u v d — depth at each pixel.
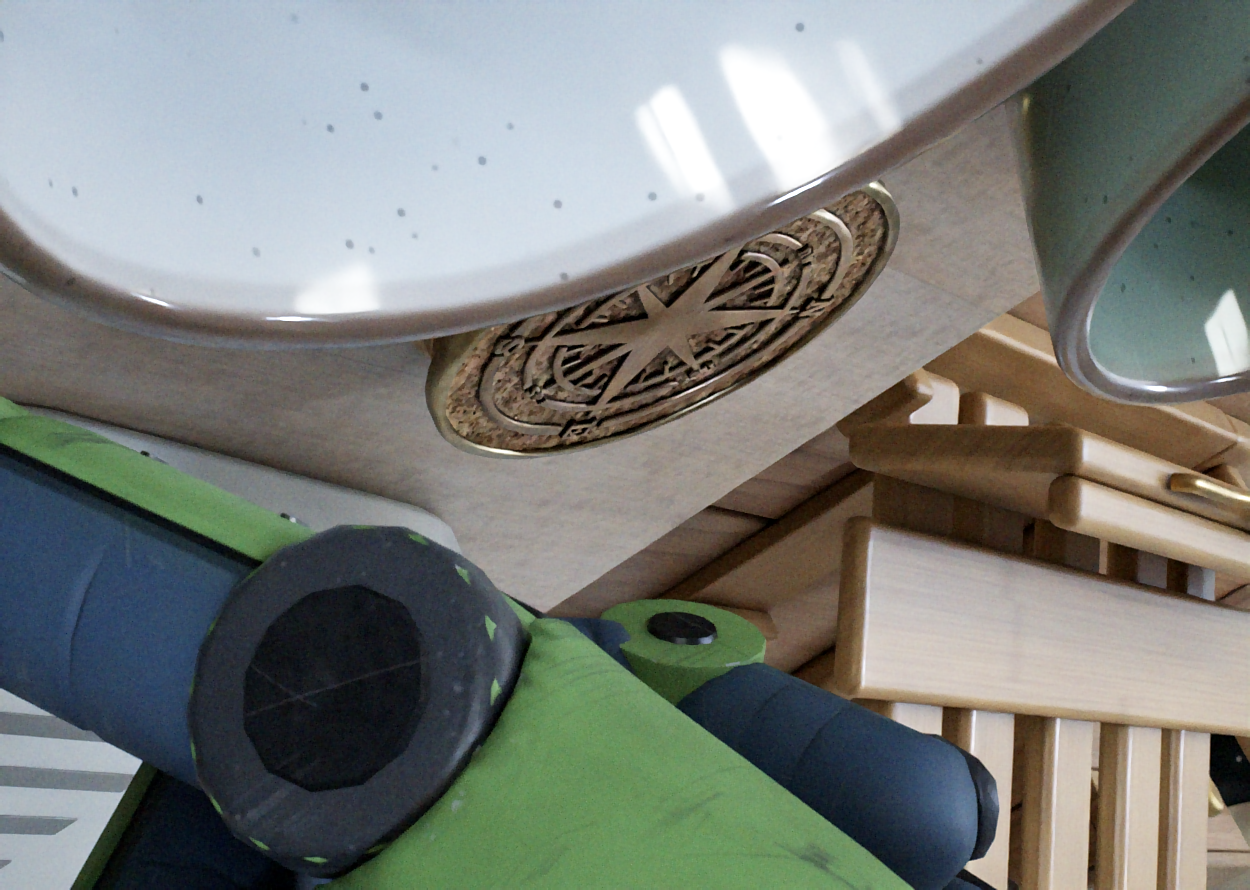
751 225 0.233
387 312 0.220
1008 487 0.558
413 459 0.395
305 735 0.152
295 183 0.218
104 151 0.199
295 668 0.154
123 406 0.339
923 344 0.446
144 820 0.169
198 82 0.213
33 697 0.169
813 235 0.344
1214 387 0.338
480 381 0.339
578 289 0.229
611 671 0.155
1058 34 0.227
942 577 0.570
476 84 0.231
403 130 0.226
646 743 0.148
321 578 0.156
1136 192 0.270
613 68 0.235
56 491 0.168
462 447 0.354
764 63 0.235
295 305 0.214
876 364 0.444
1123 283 0.331
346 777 0.150
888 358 0.444
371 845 0.149
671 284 0.338
